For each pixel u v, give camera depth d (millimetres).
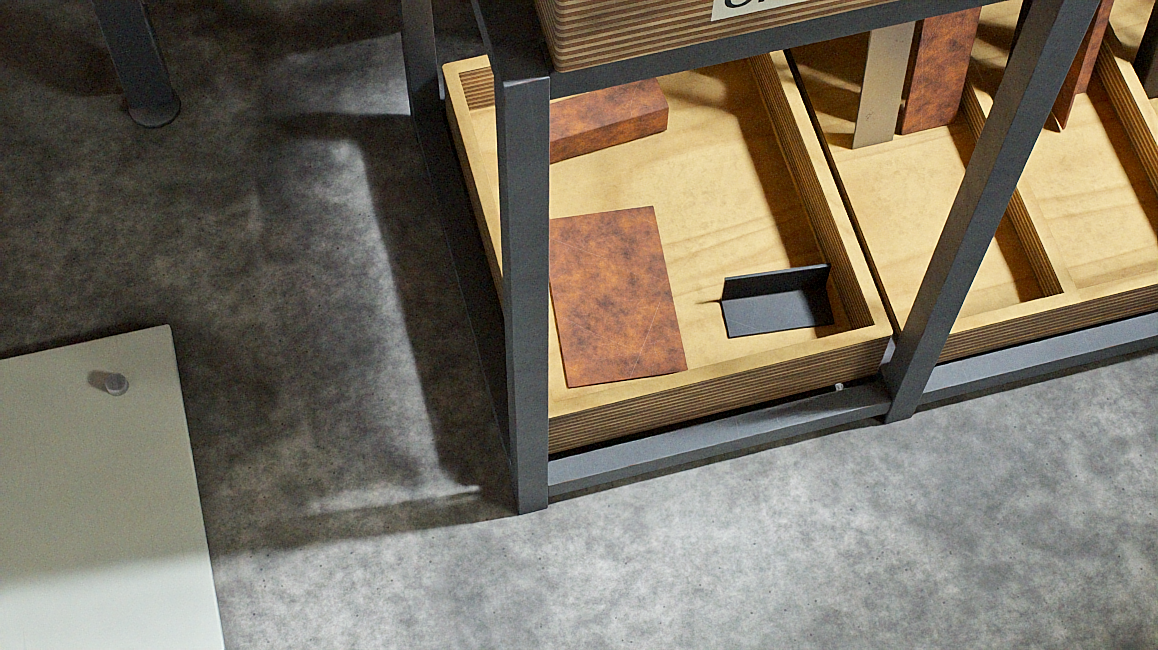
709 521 1472
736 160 1565
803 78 1605
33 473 1466
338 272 1572
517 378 1235
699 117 1585
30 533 1443
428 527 1466
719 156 1566
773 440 1481
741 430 1461
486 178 1479
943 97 1550
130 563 1433
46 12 1695
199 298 1559
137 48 1535
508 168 990
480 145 1568
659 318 1489
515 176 1000
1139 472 1498
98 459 1473
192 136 1634
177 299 1558
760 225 1535
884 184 1556
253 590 1439
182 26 1690
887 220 1539
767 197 1548
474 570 1449
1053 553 1464
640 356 1473
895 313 1498
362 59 1676
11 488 1460
